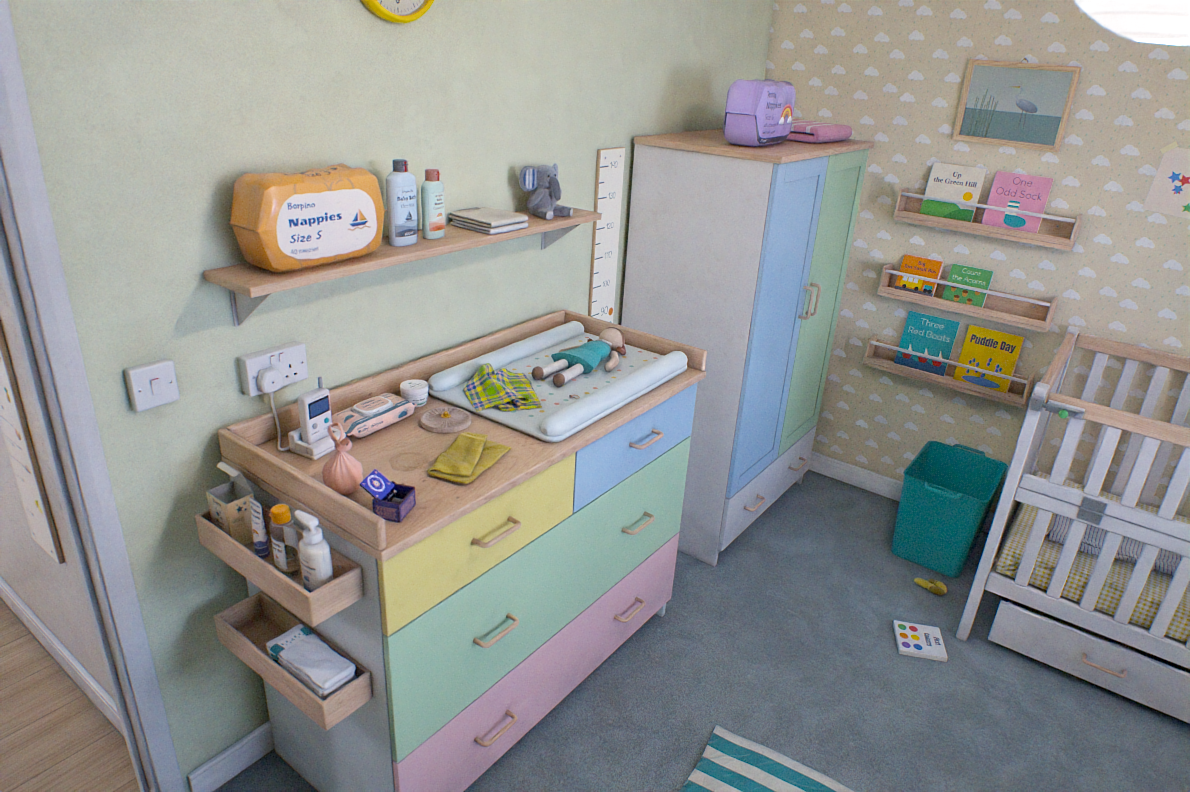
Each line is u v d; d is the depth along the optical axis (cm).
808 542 307.8
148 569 162.5
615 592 223.7
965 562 293.3
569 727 217.7
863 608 272.1
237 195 149.2
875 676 241.9
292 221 150.0
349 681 155.8
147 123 137.4
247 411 171.2
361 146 175.1
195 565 171.5
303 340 177.7
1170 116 244.8
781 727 221.5
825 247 283.4
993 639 253.3
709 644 251.6
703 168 244.4
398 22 170.2
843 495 342.6
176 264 149.1
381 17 167.6
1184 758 216.5
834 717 225.8
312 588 143.6
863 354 331.1
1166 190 251.2
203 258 153.1
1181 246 253.2
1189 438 203.4
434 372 209.5
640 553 229.7
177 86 139.7
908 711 229.1
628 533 214.1
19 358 166.2
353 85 168.9
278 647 158.5
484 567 167.8
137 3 130.4
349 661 156.7
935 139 289.1
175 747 180.7
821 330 306.9
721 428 269.6
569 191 239.9
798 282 271.4
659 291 268.1
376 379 193.6
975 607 252.6
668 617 262.6
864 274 320.6
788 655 248.7
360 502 152.9
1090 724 227.2
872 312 323.3
